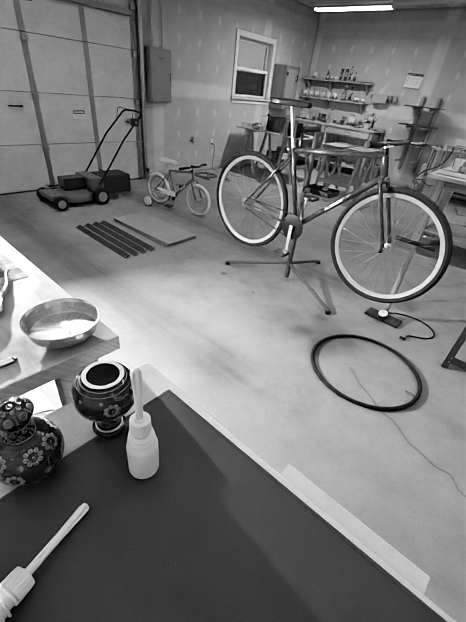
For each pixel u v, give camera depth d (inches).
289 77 253.04
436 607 16.78
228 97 234.22
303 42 263.54
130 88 180.83
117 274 108.46
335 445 63.31
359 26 248.51
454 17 213.57
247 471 21.62
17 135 153.65
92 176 158.33
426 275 131.32
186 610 15.65
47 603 15.37
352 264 133.17
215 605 15.90
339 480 57.59
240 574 17.01
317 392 74.15
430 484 58.61
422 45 228.82
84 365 28.72
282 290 110.42
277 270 122.26
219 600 16.07
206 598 16.08
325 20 261.67
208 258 124.89
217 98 227.87
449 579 46.98
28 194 164.16
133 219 146.75
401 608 16.50
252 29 223.75
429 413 72.23
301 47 264.38
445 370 84.67
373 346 90.05
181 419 24.42
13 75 143.27
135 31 172.57
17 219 137.38
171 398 25.93
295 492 20.86
